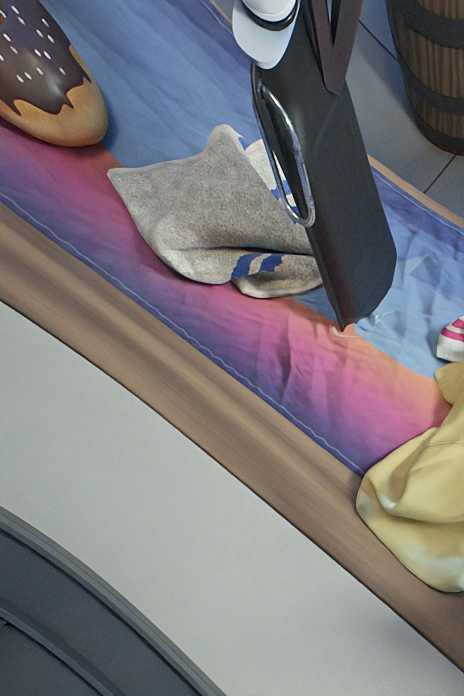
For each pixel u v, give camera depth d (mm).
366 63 2052
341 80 362
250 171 503
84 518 464
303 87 350
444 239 533
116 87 600
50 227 559
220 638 419
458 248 528
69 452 486
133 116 593
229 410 489
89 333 525
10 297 537
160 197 549
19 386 509
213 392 497
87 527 461
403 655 402
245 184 500
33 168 575
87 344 522
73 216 563
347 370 492
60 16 611
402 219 545
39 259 550
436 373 480
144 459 479
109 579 444
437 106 1793
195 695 395
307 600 423
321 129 368
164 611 431
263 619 421
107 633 416
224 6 2119
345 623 414
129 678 404
